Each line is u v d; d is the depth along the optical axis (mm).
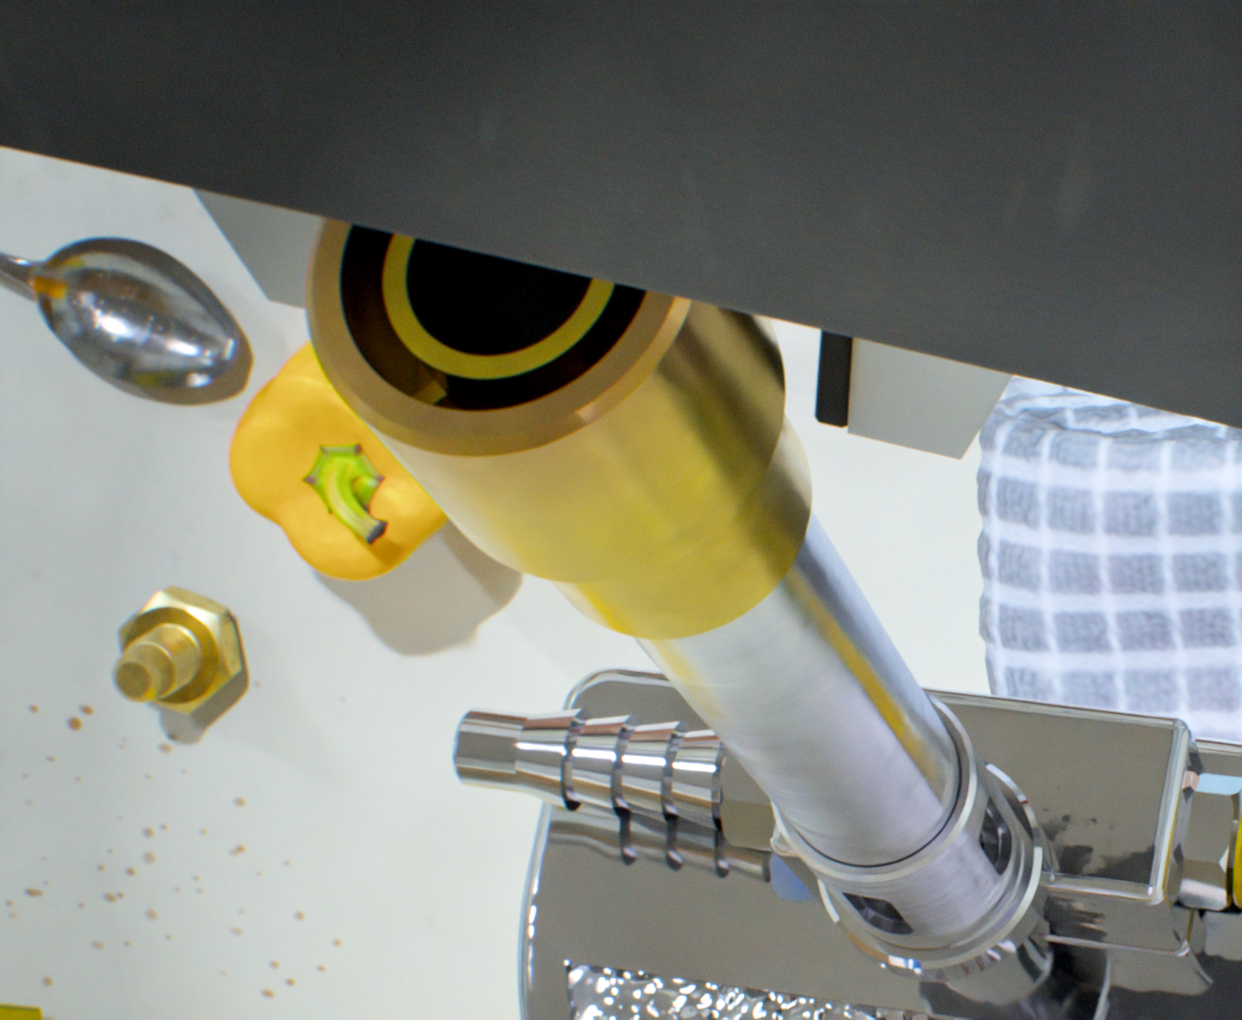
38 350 651
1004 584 571
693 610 175
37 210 643
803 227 96
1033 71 85
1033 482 562
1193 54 82
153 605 650
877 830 226
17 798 680
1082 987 278
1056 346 100
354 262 153
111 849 681
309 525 596
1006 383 168
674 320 148
